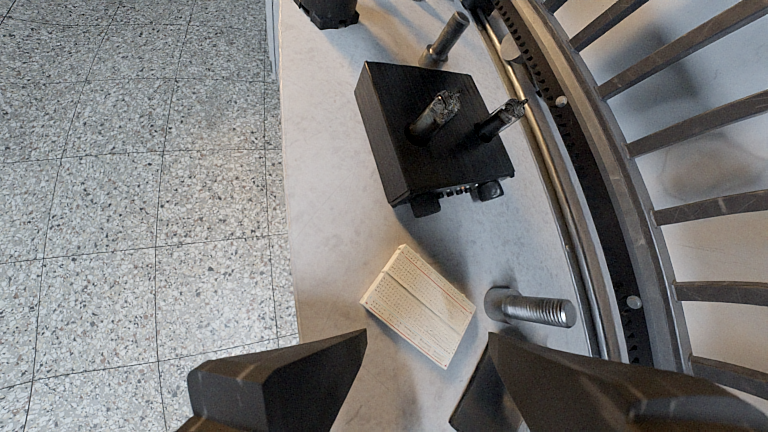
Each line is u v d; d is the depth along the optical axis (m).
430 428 0.143
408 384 0.146
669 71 0.248
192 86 0.667
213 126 0.661
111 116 0.555
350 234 0.161
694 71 0.222
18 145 0.440
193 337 0.507
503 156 0.187
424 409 0.145
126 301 0.472
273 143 0.716
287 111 0.170
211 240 0.581
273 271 0.617
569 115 0.209
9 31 0.489
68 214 0.462
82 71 0.544
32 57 0.494
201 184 0.607
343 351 0.092
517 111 0.149
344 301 0.147
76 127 0.510
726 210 0.124
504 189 0.236
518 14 0.239
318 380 0.074
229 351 0.527
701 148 0.231
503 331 0.186
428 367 0.154
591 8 0.326
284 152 0.161
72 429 0.358
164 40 0.669
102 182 0.512
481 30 0.326
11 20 0.497
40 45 0.509
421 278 0.161
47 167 0.460
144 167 0.561
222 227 0.599
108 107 0.556
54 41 0.526
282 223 0.660
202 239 0.573
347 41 0.215
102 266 0.469
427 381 0.151
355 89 0.186
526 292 0.208
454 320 0.161
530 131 0.286
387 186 0.168
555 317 0.133
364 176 0.178
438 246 0.185
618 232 0.179
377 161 0.175
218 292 0.554
